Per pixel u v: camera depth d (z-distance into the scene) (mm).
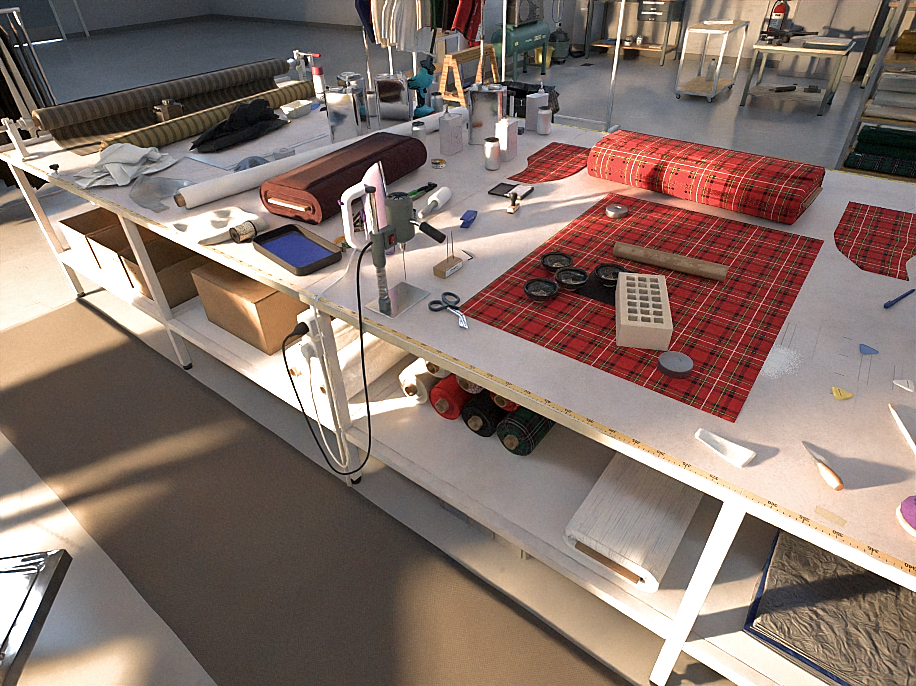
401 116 2816
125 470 2237
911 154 4189
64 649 1684
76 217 3101
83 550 1956
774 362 1271
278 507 2069
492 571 1842
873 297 1473
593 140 2604
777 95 6010
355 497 2094
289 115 3075
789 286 1527
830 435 1090
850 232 1772
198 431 2401
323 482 2156
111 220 3253
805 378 1226
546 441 1898
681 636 1353
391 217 1386
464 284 1595
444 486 1760
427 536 1956
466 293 1555
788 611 1342
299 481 2164
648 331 1294
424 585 1805
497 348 1349
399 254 1755
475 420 1860
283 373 2238
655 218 1901
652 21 8354
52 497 2147
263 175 2228
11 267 3689
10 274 3611
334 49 10107
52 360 2843
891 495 974
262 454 2282
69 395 2619
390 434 1948
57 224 4228
